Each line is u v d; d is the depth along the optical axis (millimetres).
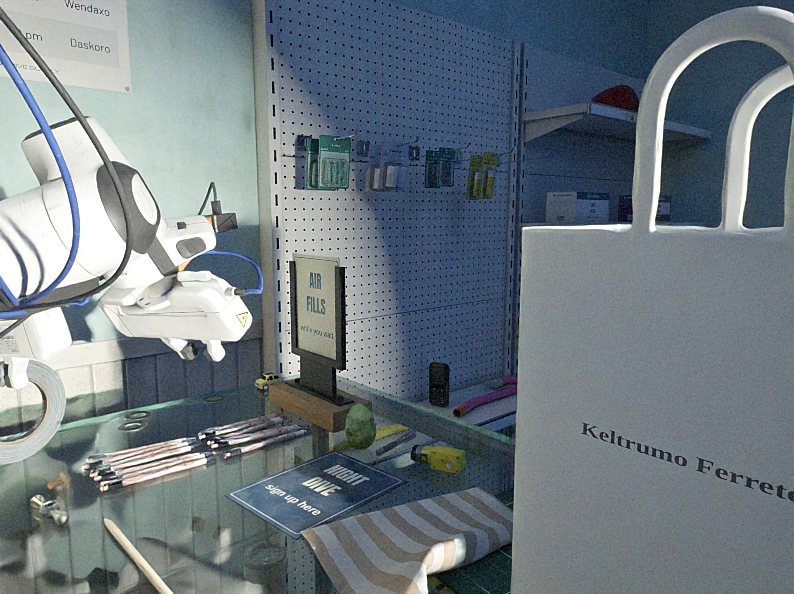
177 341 758
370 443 742
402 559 492
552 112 1813
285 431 800
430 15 1600
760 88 421
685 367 340
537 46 2010
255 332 1400
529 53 1886
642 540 370
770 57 2161
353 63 1448
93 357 1166
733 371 320
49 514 580
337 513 590
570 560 413
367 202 1525
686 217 2437
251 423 823
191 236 652
